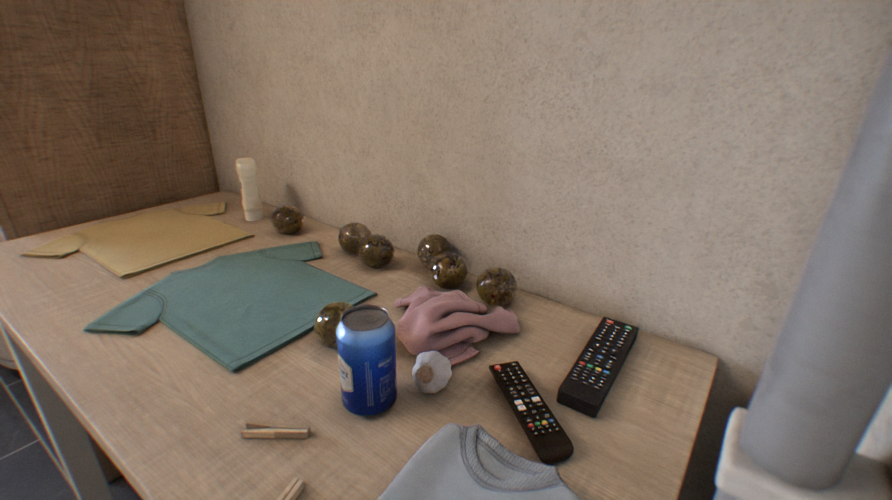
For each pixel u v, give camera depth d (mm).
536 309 755
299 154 1087
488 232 827
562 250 748
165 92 1191
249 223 1092
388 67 842
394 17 798
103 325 681
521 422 503
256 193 1074
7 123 965
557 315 739
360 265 894
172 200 1276
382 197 964
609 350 620
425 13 759
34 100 990
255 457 475
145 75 1145
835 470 155
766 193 556
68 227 1048
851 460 170
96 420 517
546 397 564
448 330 639
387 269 880
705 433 702
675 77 574
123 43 1091
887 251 124
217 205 1194
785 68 508
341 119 962
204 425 513
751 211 571
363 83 892
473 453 442
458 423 523
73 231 1027
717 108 558
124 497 1300
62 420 1077
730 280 611
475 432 466
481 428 473
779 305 586
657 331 696
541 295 802
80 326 686
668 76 578
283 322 698
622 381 594
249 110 1152
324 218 1110
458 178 828
